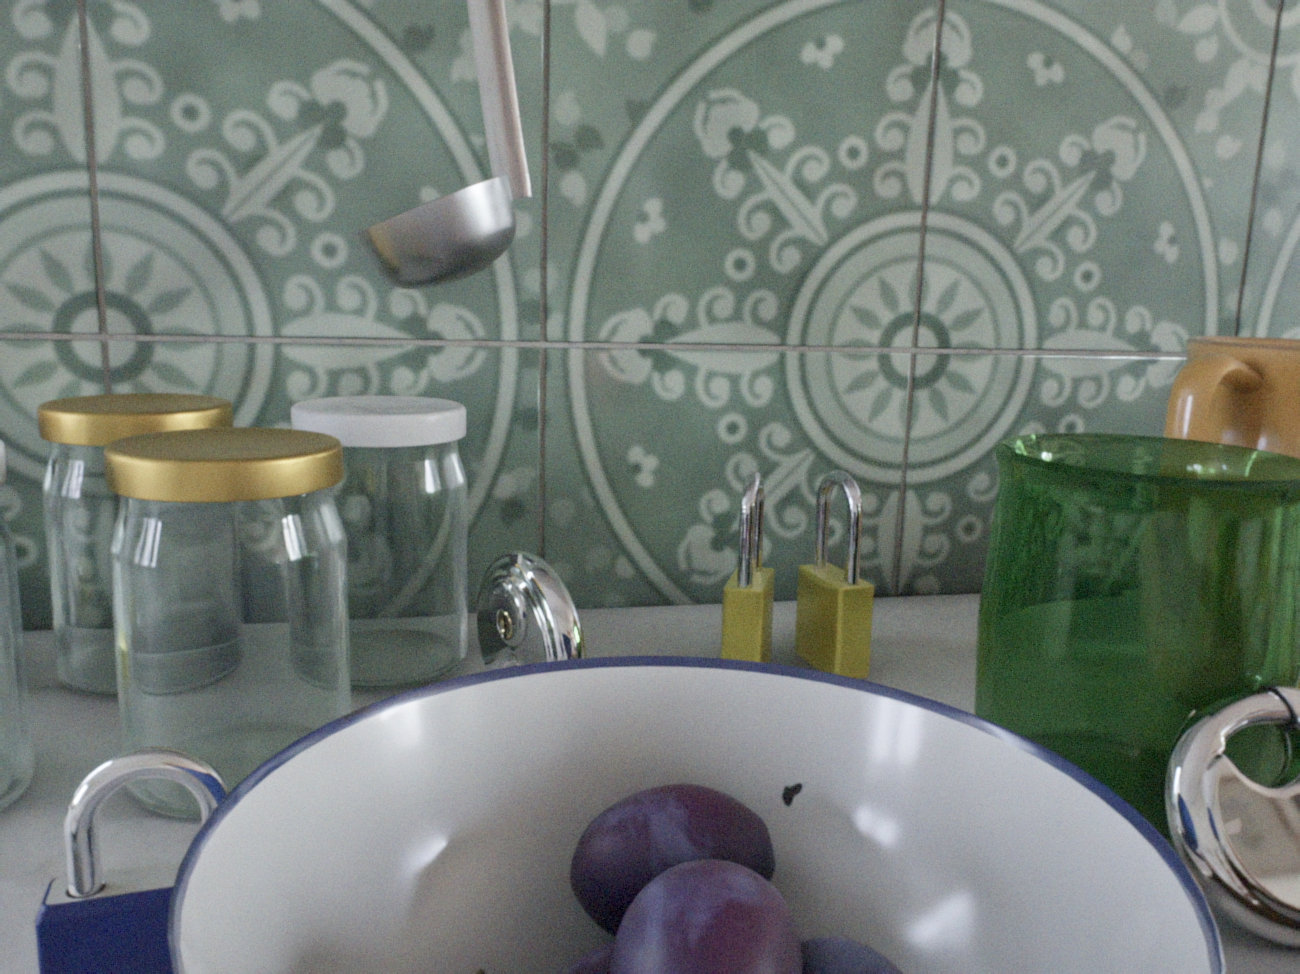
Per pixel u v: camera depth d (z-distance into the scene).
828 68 0.532
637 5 0.506
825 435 0.570
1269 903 0.278
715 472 0.561
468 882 0.245
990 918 0.226
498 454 0.534
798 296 0.552
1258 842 0.282
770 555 0.577
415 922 0.232
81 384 0.486
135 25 0.462
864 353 0.567
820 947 0.209
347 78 0.485
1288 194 0.603
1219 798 0.284
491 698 0.258
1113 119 0.571
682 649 0.498
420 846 0.241
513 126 0.448
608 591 0.561
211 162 0.479
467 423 0.527
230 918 0.184
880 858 0.250
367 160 0.494
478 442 0.530
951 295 0.570
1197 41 0.573
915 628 0.539
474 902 0.244
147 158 0.473
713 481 0.562
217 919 0.178
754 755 0.268
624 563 0.560
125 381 0.489
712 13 0.515
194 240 0.484
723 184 0.532
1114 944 0.193
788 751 0.266
